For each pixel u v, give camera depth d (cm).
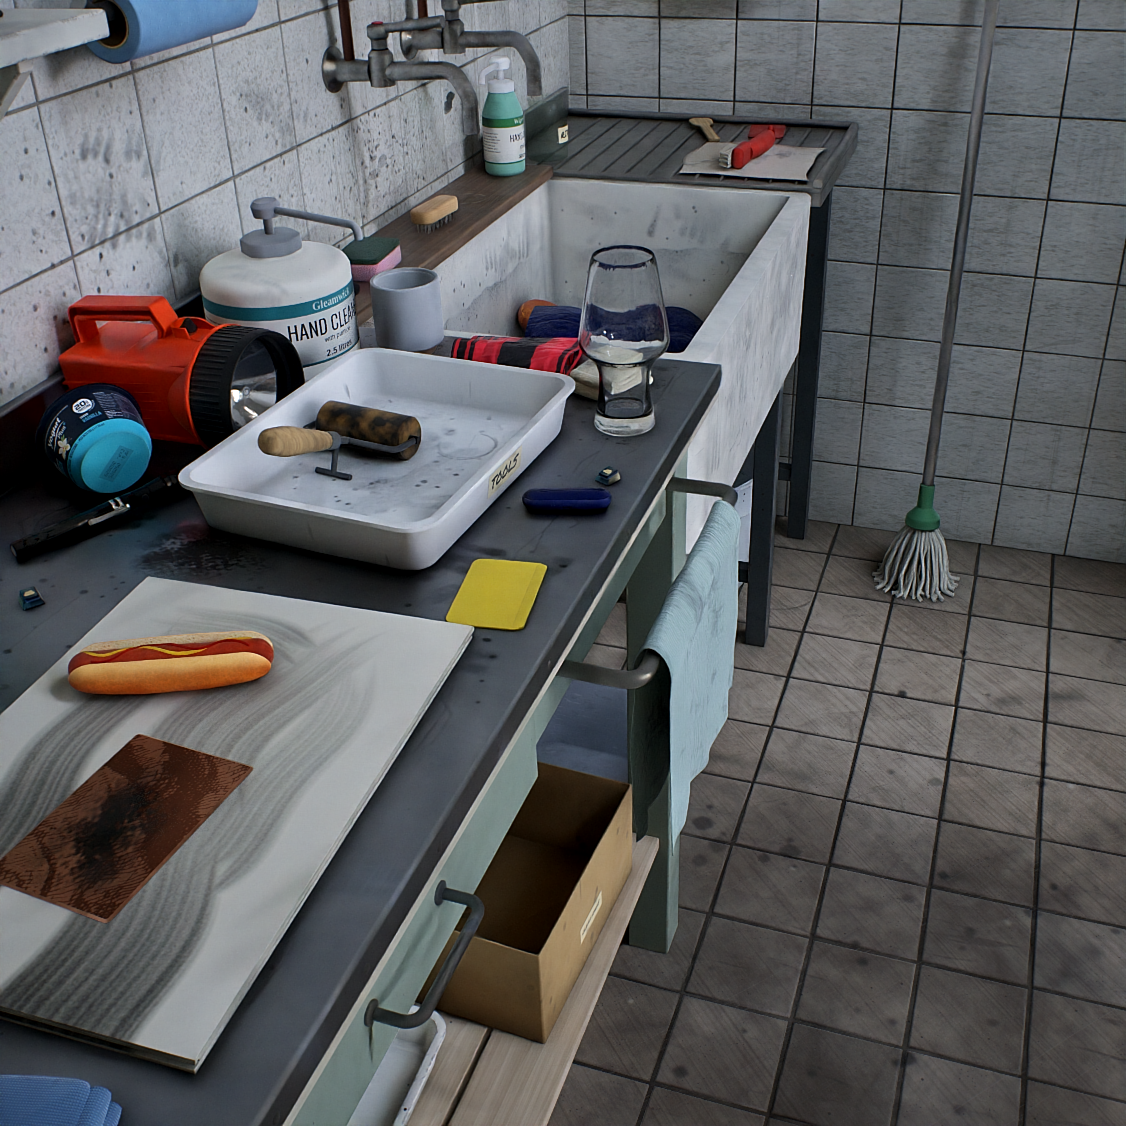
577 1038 147.6
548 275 228.0
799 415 270.4
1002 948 185.5
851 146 234.7
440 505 118.0
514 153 212.3
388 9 184.2
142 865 78.3
